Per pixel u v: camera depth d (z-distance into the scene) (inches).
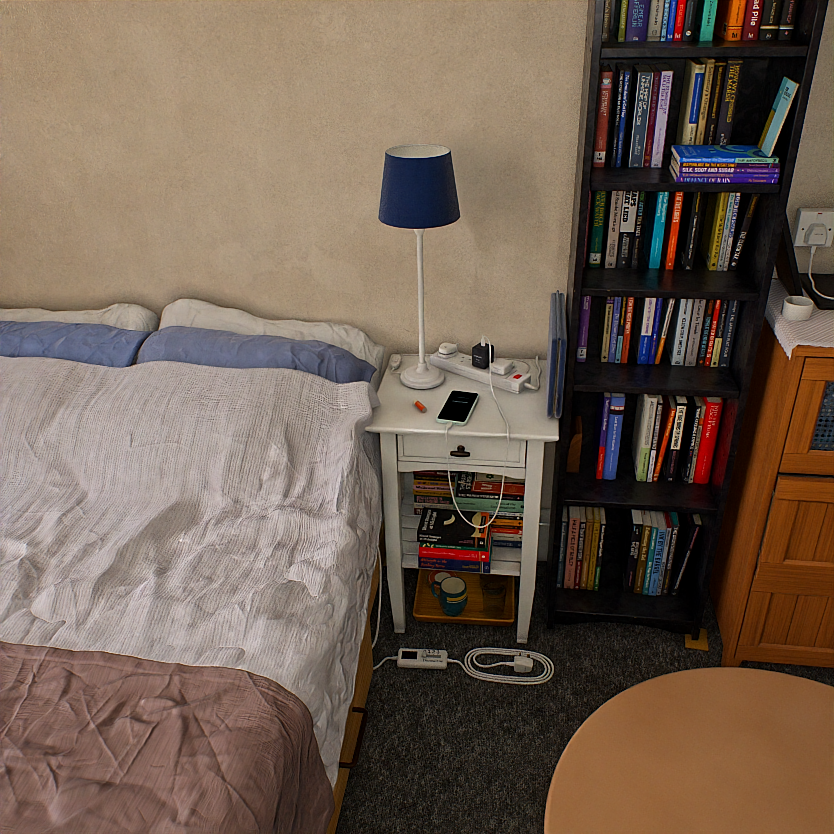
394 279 87.30
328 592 64.61
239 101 80.30
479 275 85.79
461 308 87.90
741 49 61.15
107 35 78.91
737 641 83.84
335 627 62.92
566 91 75.79
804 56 60.87
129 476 75.10
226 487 73.38
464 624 93.09
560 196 80.61
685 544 89.18
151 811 47.55
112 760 50.61
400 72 76.95
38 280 93.28
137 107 81.96
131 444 75.99
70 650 58.05
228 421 75.48
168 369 80.86
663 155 74.94
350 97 78.68
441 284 86.86
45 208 88.75
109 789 48.75
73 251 90.86
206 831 46.30
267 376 79.01
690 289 71.23
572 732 80.14
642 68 69.73
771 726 59.46
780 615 81.50
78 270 91.94
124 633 60.80
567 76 75.15
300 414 77.49
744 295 70.34
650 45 63.08
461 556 84.27
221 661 58.17
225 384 78.65
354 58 76.89
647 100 68.63
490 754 78.20
